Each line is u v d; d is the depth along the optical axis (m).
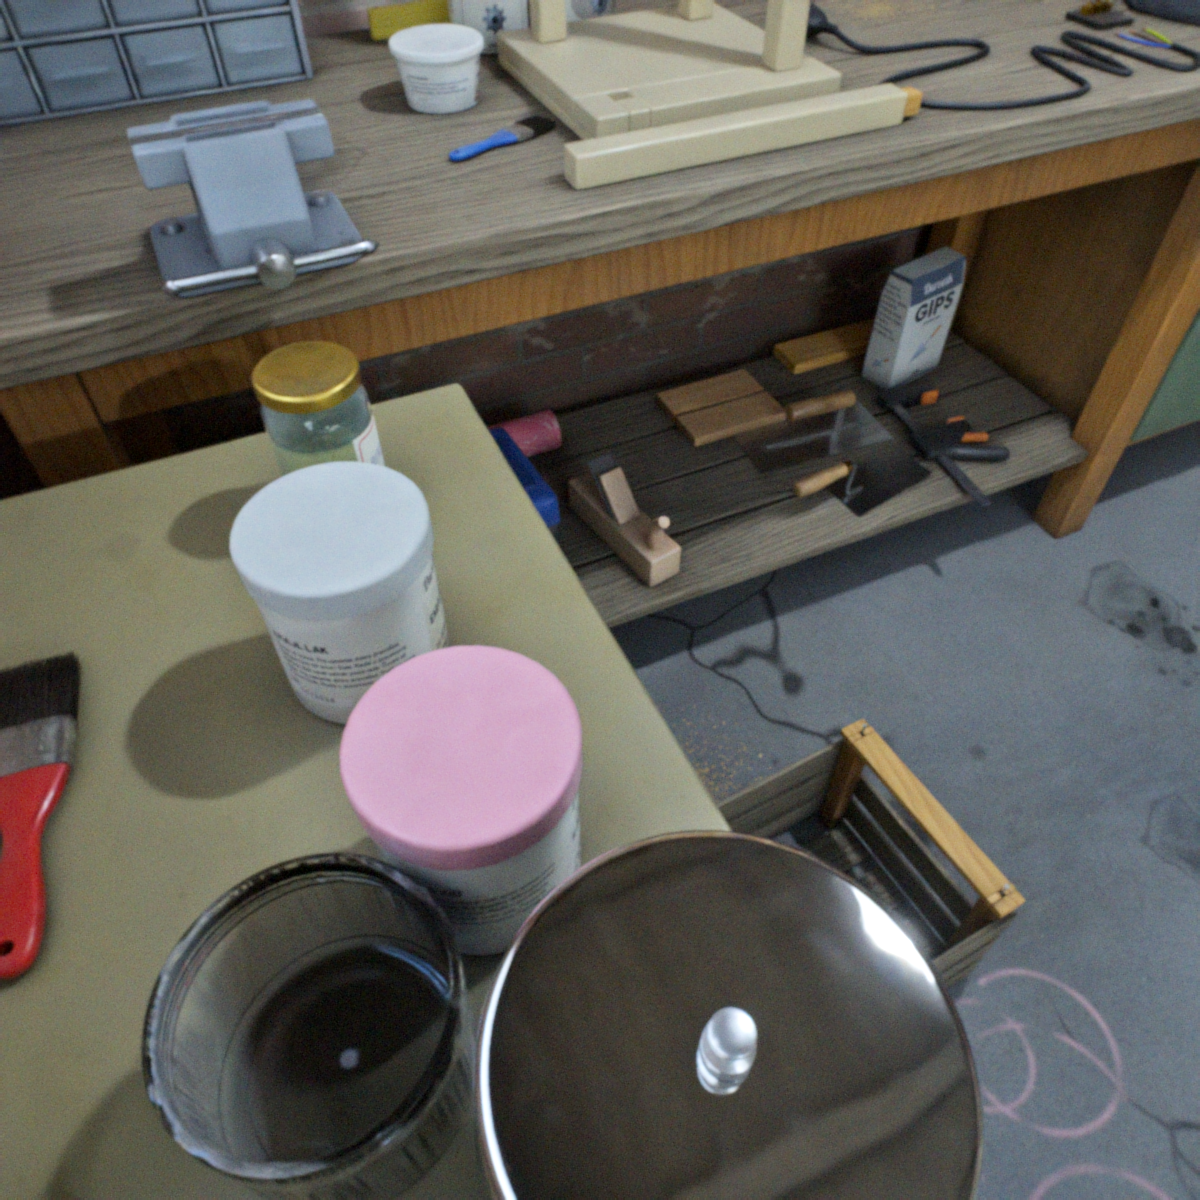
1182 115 1.115
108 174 0.932
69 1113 0.410
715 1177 0.249
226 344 0.869
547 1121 0.259
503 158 0.956
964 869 1.123
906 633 1.691
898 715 1.568
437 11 1.217
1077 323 1.728
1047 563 1.811
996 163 1.043
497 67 1.139
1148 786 1.473
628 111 0.949
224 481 0.701
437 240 0.835
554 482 1.657
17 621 0.607
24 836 0.488
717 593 1.760
